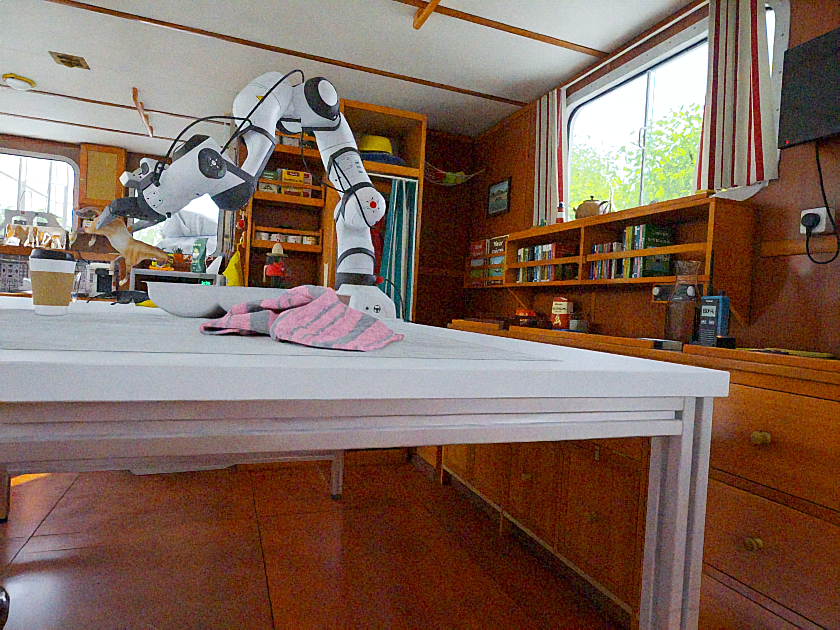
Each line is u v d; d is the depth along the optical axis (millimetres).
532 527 1840
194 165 1085
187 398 390
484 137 3344
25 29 2356
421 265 3376
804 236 1470
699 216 1768
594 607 1573
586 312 2330
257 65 2585
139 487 2317
